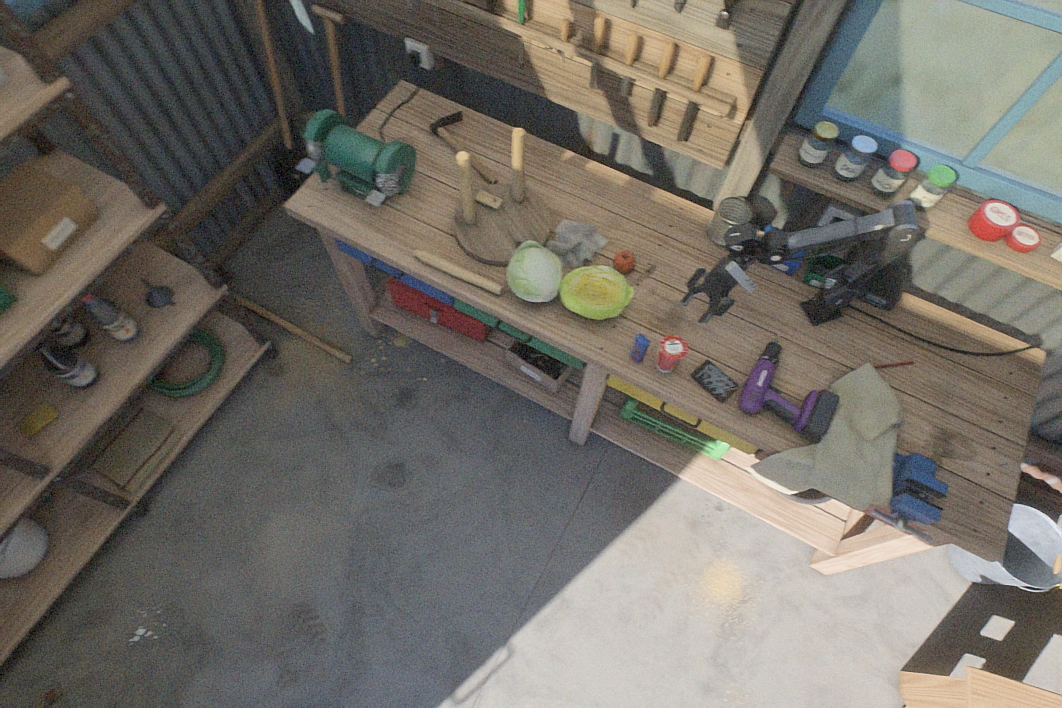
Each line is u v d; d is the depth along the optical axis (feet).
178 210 8.361
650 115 5.745
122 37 6.682
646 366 5.551
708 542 7.689
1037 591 6.756
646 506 7.874
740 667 7.080
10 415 6.355
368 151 5.779
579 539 7.680
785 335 5.713
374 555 7.556
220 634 7.143
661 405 5.815
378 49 7.443
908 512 4.722
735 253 5.074
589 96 6.059
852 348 5.665
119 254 5.672
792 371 5.554
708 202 6.805
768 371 5.329
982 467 5.189
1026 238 4.797
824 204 5.798
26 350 5.285
